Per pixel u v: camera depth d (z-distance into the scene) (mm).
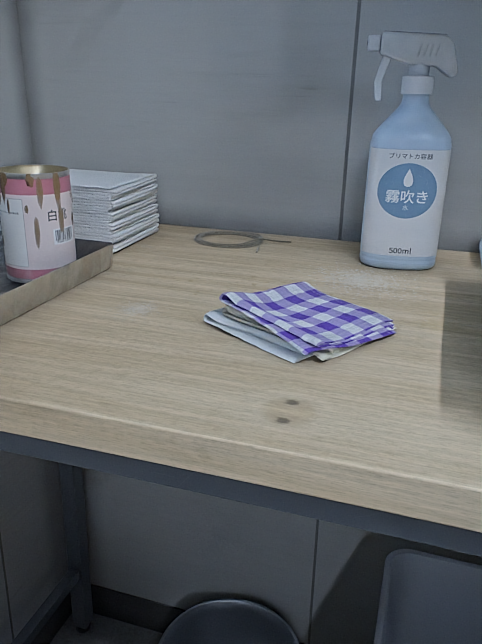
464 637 870
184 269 733
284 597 1155
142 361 493
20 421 438
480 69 774
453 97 793
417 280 709
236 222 938
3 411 440
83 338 534
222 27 850
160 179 953
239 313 549
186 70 885
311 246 846
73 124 967
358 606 1109
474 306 630
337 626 1139
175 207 960
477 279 717
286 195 900
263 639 1111
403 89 695
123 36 897
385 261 743
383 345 532
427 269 752
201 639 1118
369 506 373
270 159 890
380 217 728
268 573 1148
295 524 1092
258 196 914
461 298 653
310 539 1093
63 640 1265
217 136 903
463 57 775
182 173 938
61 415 424
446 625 874
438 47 672
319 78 834
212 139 907
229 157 908
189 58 878
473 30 762
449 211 839
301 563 1117
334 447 382
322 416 417
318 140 861
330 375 476
